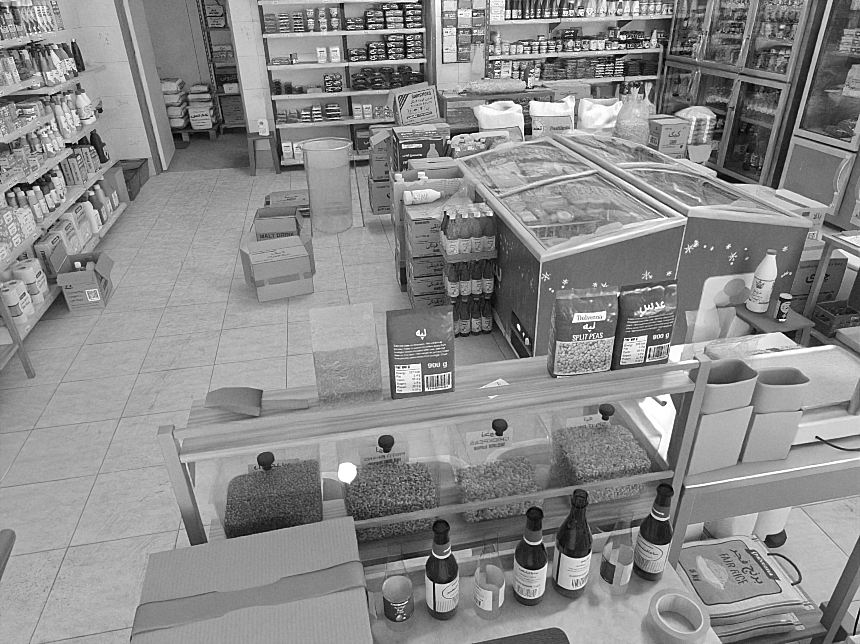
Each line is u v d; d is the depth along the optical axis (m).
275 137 6.997
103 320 3.898
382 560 1.265
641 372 1.157
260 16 6.370
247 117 6.838
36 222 3.928
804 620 1.825
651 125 5.770
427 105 5.242
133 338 3.687
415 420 1.114
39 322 3.895
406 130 4.502
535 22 6.632
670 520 1.386
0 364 3.037
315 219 5.506
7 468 2.699
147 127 6.688
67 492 2.560
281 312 3.938
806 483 1.454
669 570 1.241
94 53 6.266
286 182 6.576
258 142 6.988
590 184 3.540
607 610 1.165
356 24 6.326
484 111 5.377
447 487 1.432
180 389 3.203
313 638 0.867
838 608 1.743
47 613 2.061
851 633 1.804
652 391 1.183
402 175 4.008
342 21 6.540
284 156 6.898
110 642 1.964
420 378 1.133
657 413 1.562
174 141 8.501
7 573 2.208
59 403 3.118
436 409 1.141
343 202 5.646
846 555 2.193
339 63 6.458
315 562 0.982
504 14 6.554
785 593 1.714
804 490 1.466
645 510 1.356
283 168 7.092
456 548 1.291
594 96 7.222
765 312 2.966
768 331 2.811
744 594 1.712
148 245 5.034
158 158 6.981
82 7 6.061
